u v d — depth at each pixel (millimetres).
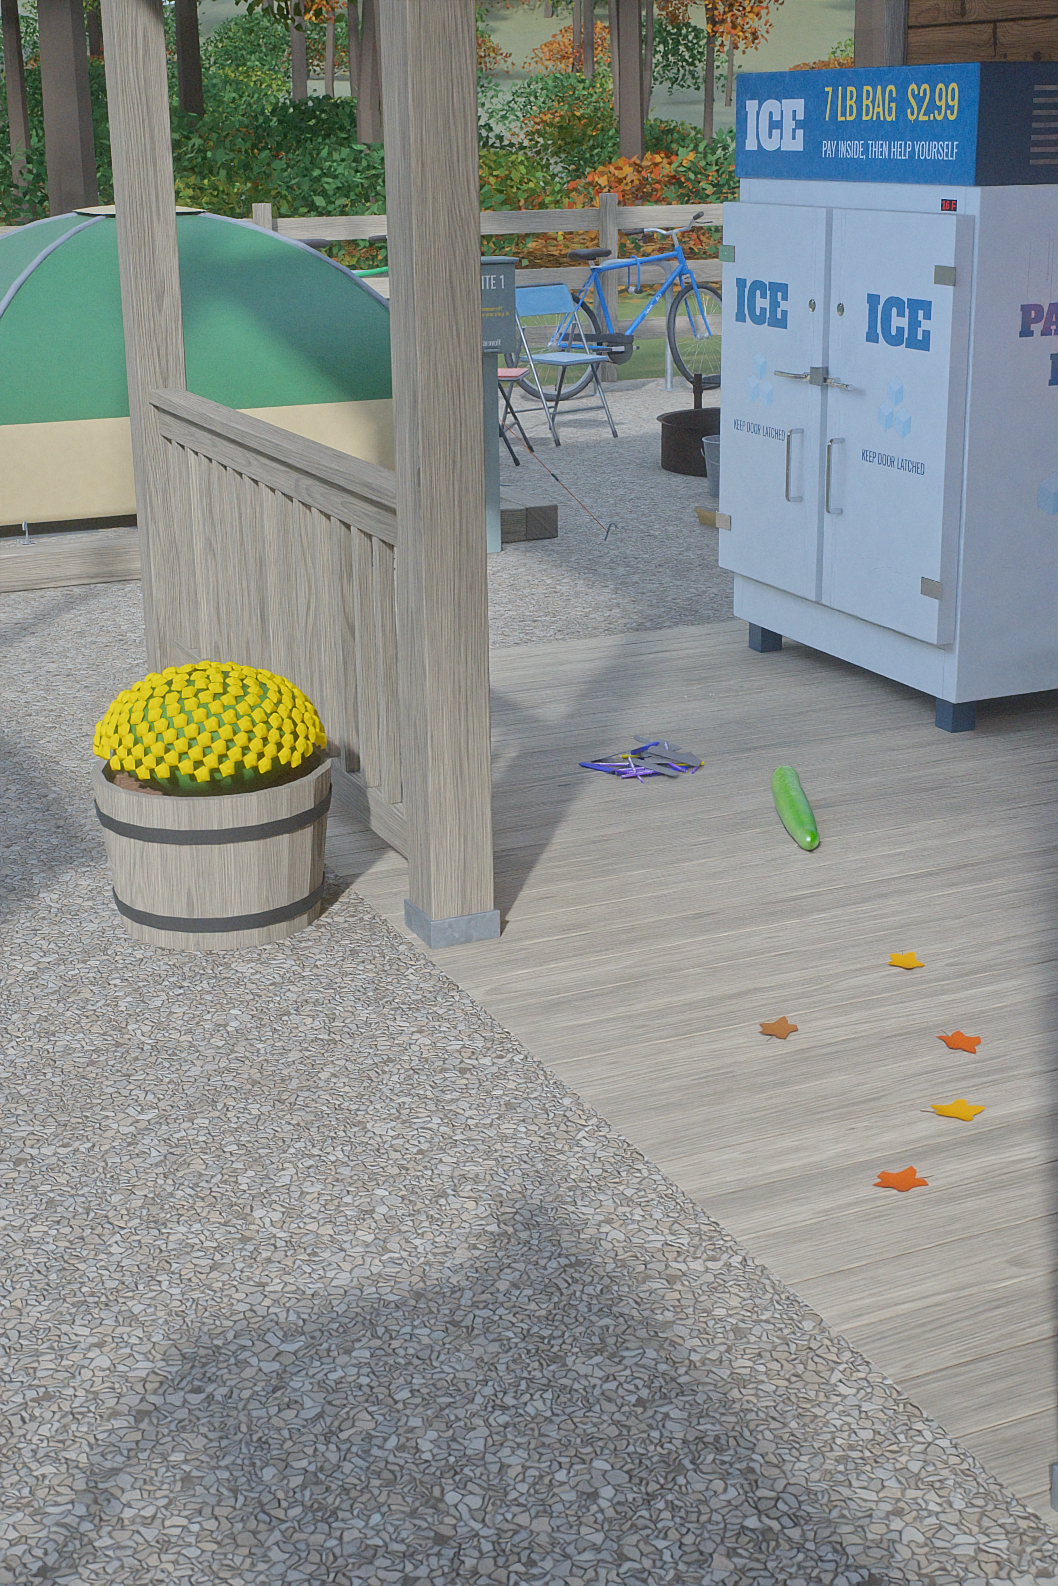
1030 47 6230
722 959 4306
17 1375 2907
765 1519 2587
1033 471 5661
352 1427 2781
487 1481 2667
